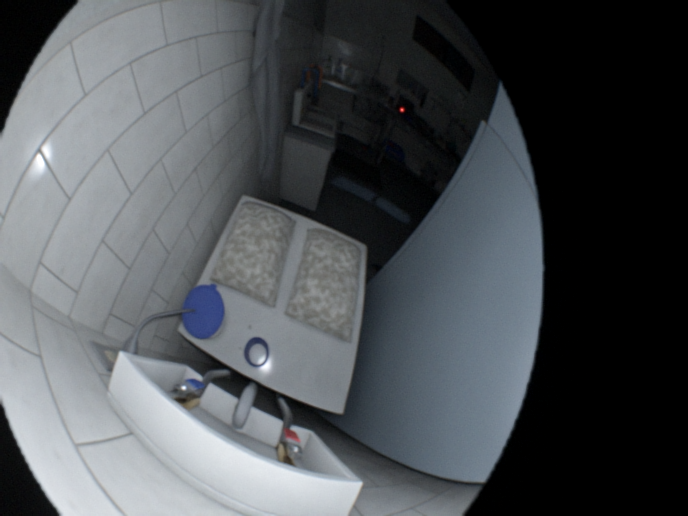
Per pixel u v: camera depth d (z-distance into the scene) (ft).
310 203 5.406
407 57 3.353
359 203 6.274
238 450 0.374
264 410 1.852
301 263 1.853
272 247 1.721
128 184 0.838
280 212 1.941
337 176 6.911
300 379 1.498
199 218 1.798
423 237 1.170
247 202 2.018
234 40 1.087
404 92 4.924
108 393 0.395
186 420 0.401
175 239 1.503
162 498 0.205
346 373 1.494
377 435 0.973
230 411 0.907
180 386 0.591
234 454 0.367
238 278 1.665
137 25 0.314
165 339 1.699
